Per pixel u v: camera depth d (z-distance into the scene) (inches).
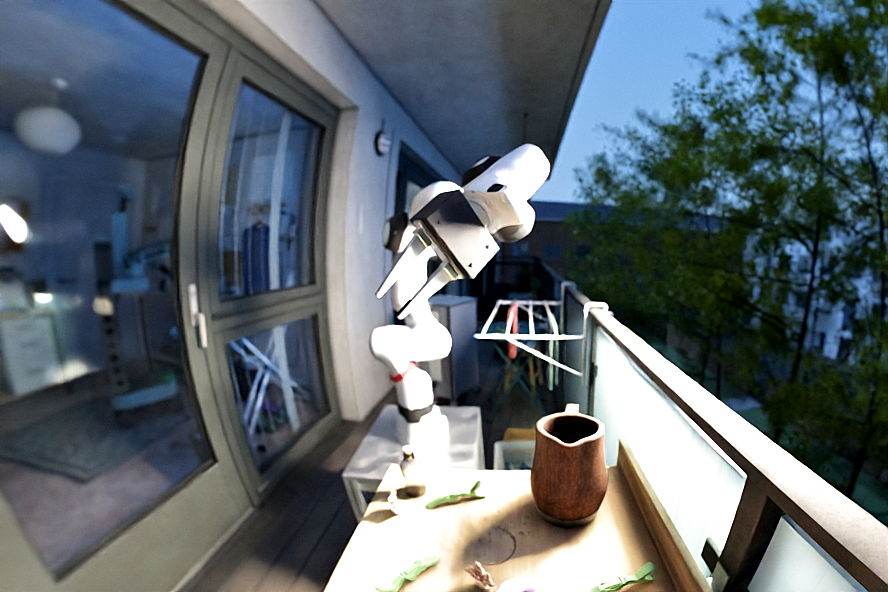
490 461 69.93
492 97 98.54
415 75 78.56
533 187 22.25
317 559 30.09
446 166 172.76
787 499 8.71
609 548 15.41
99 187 40.10
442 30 59.30
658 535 15.11
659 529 15.11
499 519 17.32
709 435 14.53
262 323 46.71
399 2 46.54
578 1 52.52
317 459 55.44
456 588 11.41
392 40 59.46
